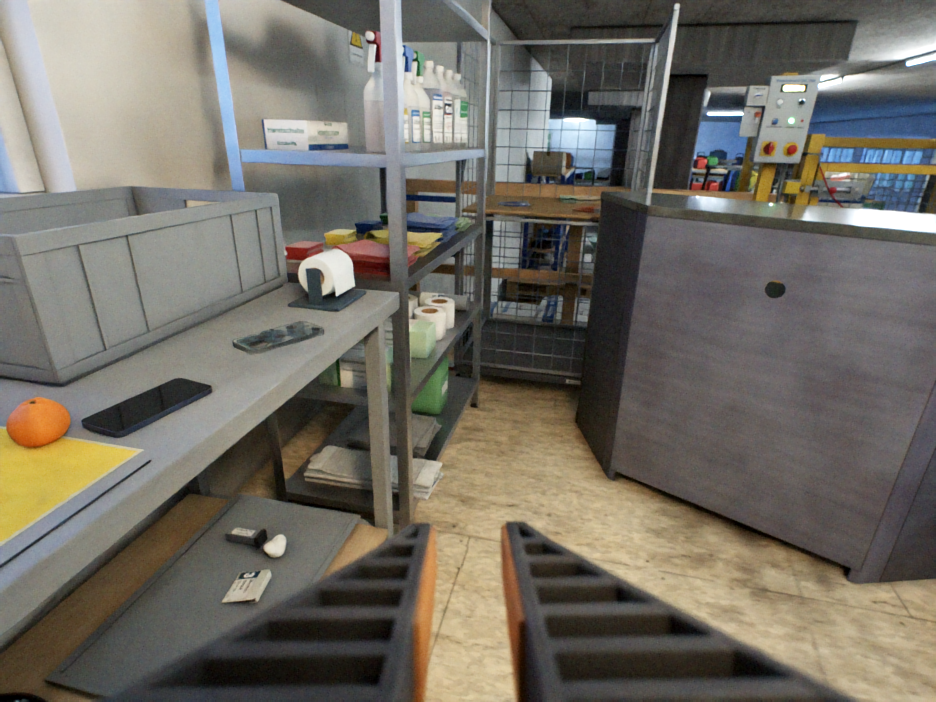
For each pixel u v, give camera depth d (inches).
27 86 44.24
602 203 79.11
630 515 71.58
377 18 63.55
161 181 55.85
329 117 88.38
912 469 55.49
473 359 96.78
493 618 55.77
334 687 2.38
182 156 58.28
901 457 54.91
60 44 44.30
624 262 71.34
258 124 70.46
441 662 51.00
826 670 51.30
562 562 3.69
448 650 52.20
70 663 41.97
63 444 24.68
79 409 27.85
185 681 2.57
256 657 2.63
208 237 39.99
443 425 81.84
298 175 81.09
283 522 57.62
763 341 59.98
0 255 27.36
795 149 93.96
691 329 64.71
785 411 60.66
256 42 68.37
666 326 66.58
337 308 43.95
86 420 26.03
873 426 55.67
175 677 2.52
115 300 32.70
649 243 64.92
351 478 66.20
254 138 69.95
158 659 42.52
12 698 39.61
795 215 57.58
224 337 37.99
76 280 30.09
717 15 199.83
